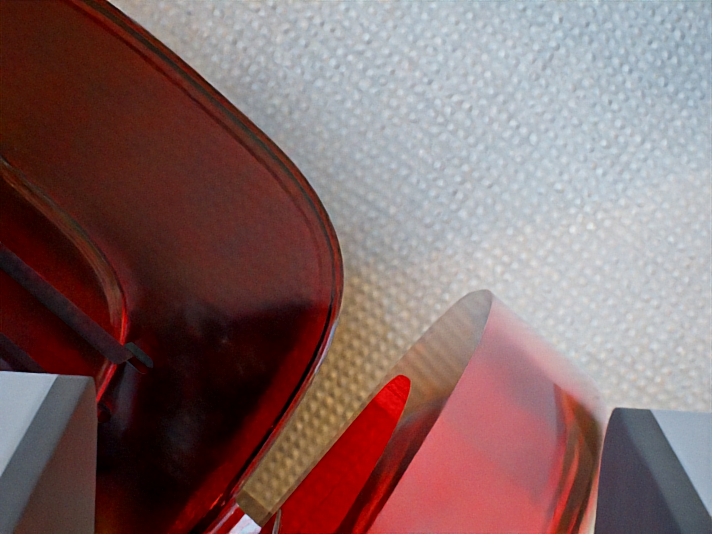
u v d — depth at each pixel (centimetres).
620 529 9.4
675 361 19.7
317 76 19.5
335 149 19.6
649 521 8.6
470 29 19.6
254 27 19.5
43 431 8.7
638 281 19.7
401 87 19.6
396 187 19.6
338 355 19.6
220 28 19.5
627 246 19.6
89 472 9.9
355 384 19.6
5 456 8.3
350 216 19.6
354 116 19.6
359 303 19.6
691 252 19.7
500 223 19.6
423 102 19.6
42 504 8.2
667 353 19.7
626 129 19.6
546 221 19.6
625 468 9.4
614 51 19.6
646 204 19.7
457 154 19.6
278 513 15.8
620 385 19.7
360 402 19.6
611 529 9.7
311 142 19.5
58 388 9.4
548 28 19.6
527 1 19.6
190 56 19.5
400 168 19.6
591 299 19.6
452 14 19.6
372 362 19.6
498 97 19.6
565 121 19.6
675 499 8.3
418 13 19.6
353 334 19.6
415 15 19.6
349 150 19.6
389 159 19.6
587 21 19.6
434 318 19.6
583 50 19.6
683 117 19.7
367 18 19.6
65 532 9.0
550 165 19.6
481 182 19.6
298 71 19.5
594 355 19.6
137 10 19.5
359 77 19.6
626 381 19.7
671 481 8.5
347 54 19.6
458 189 19.6
